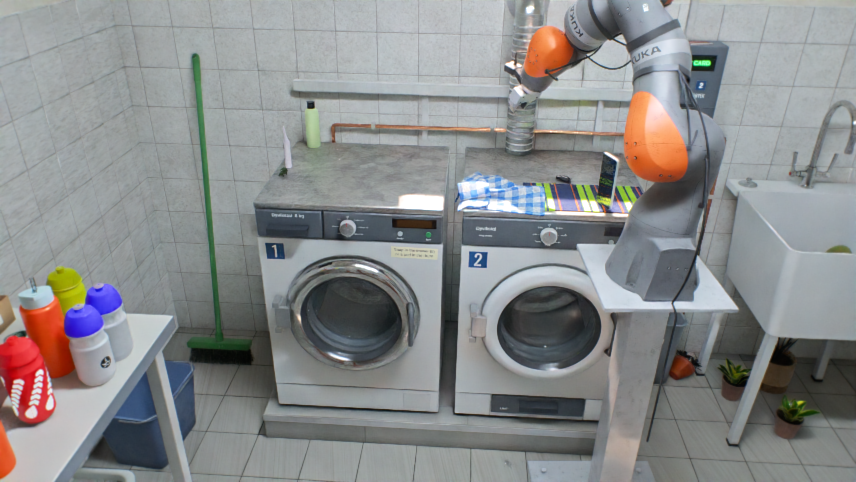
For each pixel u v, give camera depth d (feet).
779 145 8.140
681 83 4.867
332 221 6.703
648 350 5.872
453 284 9.415
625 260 5.439
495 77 7.958
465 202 6.667
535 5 7.126
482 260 6.828
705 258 8.959
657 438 8.162
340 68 8.014
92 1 7.433
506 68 6.804
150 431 7.223
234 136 8.525
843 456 7.943
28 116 6.430
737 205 8.023
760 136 8.101
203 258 9.455
